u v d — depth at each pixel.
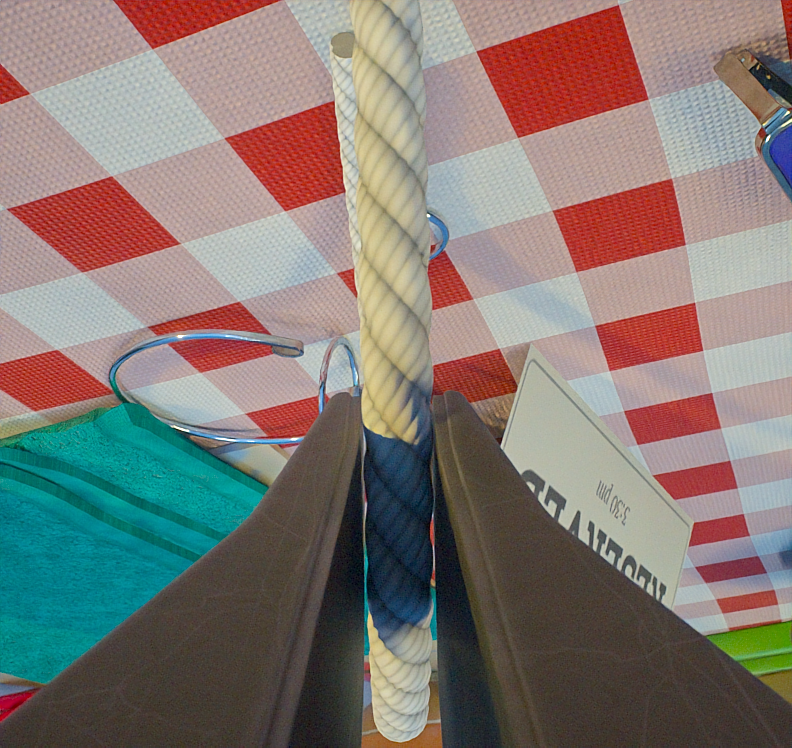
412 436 0.095
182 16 0.178
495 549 0.073
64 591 0.370
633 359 0.286
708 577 0.449
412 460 0.096
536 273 0.249
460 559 0.077
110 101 0.194
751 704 0.056
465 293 0.254
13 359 0.269
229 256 0.236
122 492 0.316
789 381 0.302
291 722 0.056
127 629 0.064
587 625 0.063
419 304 0.093
